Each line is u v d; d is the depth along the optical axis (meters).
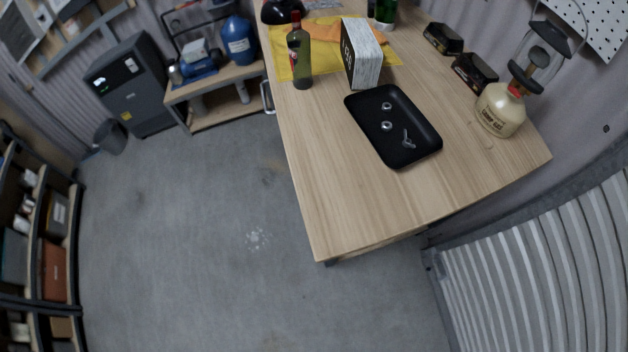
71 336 0.602
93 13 0.599
